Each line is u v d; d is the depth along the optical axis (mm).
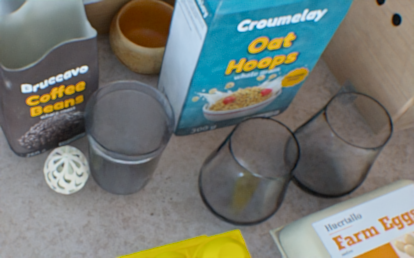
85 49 448
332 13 467
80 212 536
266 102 576
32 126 508
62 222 529
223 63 485
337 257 461
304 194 569
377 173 590
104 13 619
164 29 640
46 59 438
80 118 533
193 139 590
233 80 516
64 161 492
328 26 483
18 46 503
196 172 570
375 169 592
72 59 453
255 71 513
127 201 547
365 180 584
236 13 428
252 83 531
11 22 468
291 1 436
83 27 499
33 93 463
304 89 637
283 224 550
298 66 529
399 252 468
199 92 518
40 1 470
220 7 420
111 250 520
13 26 474
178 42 510
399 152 606
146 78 624
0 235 517
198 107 543
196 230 538
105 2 604
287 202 562
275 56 500
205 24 443
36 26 494
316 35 490
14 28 477
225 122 589
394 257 466
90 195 546
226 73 502
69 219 532
